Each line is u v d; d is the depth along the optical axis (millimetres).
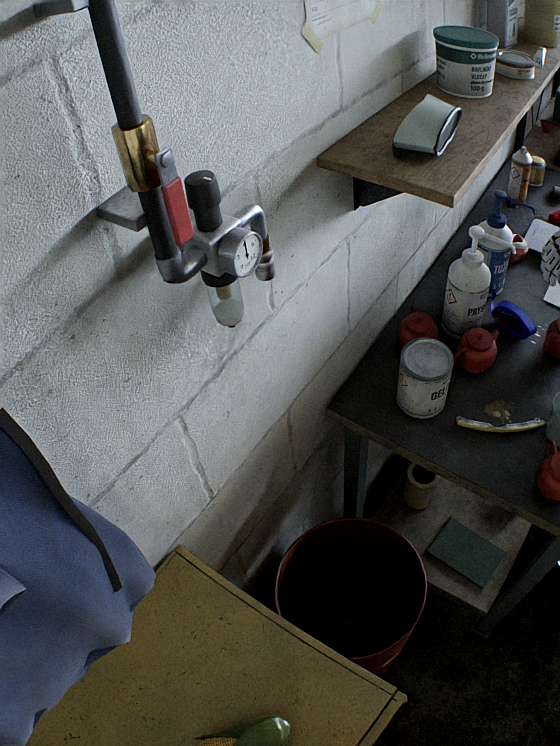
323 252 907
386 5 741
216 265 552
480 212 1579
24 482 457
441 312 1319
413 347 1089
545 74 979
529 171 1501
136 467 718
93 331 559
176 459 793
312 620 1684
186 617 798
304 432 1162
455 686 1469
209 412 816
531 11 1086
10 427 411
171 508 837
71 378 559
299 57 635
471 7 1024
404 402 1122
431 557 1619
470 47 795
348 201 907
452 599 1550
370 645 1599
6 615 500
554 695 1367
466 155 736
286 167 720
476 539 1622
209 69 527
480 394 1146
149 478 754
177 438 773
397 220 1123
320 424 1222
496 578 1532
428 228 1316
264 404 954
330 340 1078
